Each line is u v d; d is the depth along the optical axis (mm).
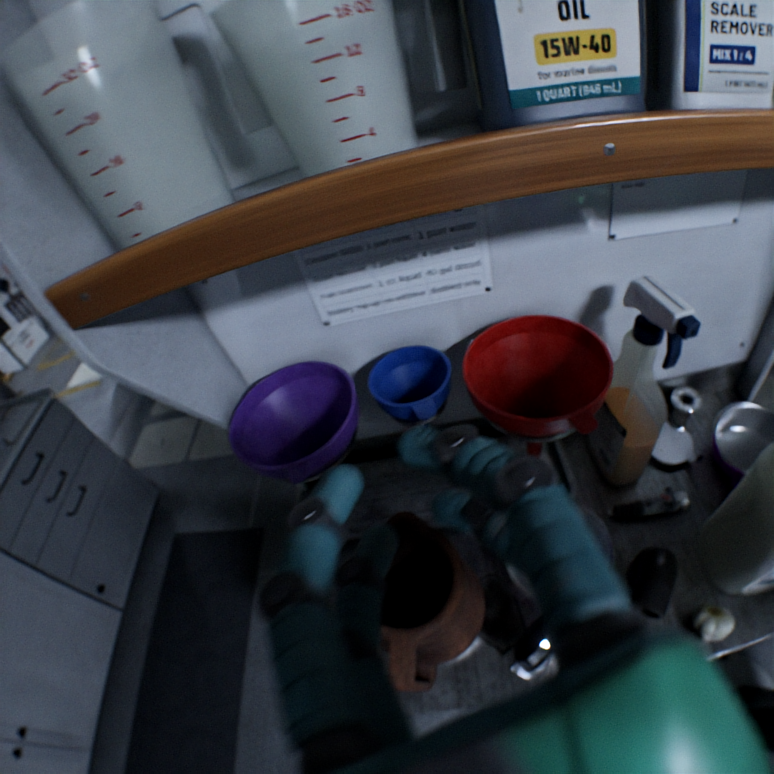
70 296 226
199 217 202
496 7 162
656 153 171
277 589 107
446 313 440
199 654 1326
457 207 199
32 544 1140
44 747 857
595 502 492
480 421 574
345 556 536
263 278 402
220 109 281
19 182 204
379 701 100
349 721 68
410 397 477
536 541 87
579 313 440
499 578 461
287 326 448
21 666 925
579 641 63
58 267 240
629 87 187
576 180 186
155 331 346
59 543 1258
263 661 1273
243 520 1746
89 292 225
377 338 464
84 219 268
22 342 4013
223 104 278
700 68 169
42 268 226
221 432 2198
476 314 441
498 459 117
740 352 484
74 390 3120
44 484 1261
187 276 223
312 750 62
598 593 69
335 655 86
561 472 526
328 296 419
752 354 480
